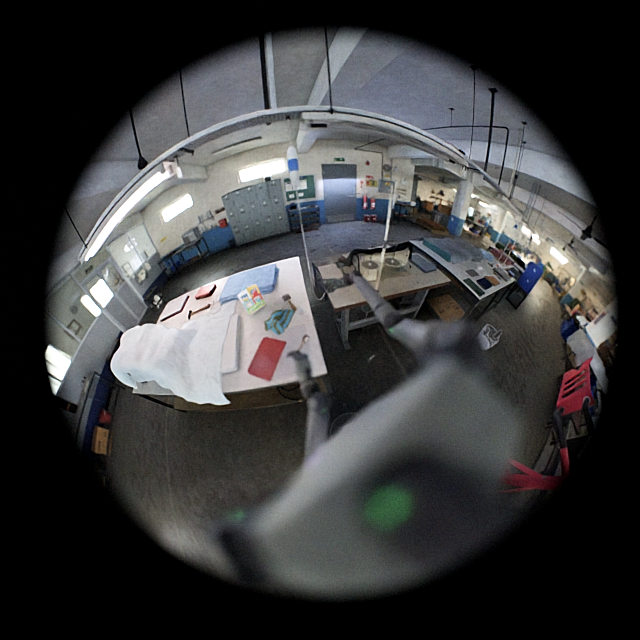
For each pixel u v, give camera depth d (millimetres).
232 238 4006
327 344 1616
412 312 1642
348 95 408
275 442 942
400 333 412
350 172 3460
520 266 1655
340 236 3739
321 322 1823
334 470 69
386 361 1438
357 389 1272
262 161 2553
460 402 85
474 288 1039
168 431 725
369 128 392
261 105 564
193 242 3194
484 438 55
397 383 1270
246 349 760
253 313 947
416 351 289
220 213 3232
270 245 3680
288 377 656
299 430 1032
